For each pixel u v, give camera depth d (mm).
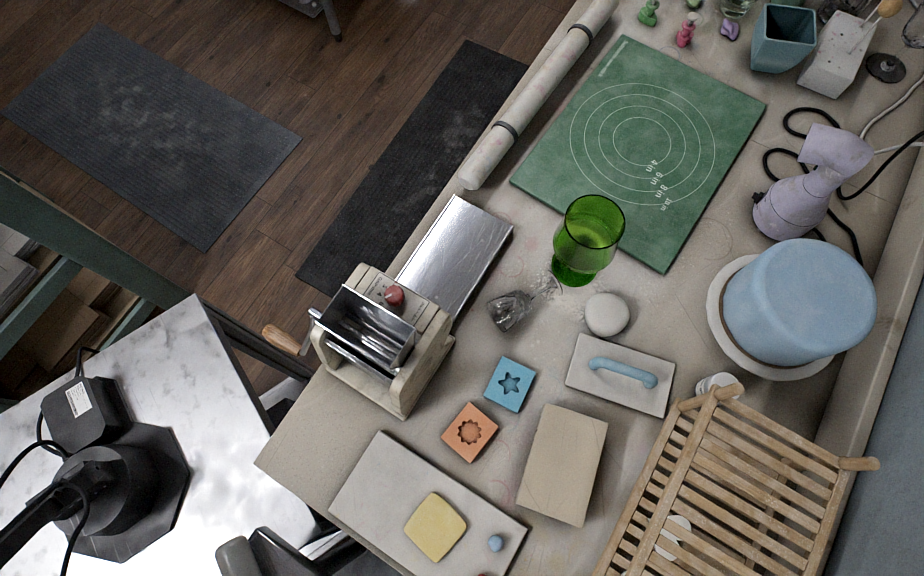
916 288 709
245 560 630
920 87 925
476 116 1999
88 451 759
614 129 907
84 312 1544
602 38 993
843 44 904
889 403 647
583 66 971
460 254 830
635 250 826
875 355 692
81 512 730
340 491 717
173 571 772
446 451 742
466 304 815
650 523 563
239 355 1711
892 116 906
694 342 781
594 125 912
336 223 1862
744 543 548
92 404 812
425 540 684
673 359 773
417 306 669
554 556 689
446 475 720
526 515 708
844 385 724
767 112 919
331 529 844
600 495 713
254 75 2123
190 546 784
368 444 749
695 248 834
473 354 789
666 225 839
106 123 2065
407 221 1853
